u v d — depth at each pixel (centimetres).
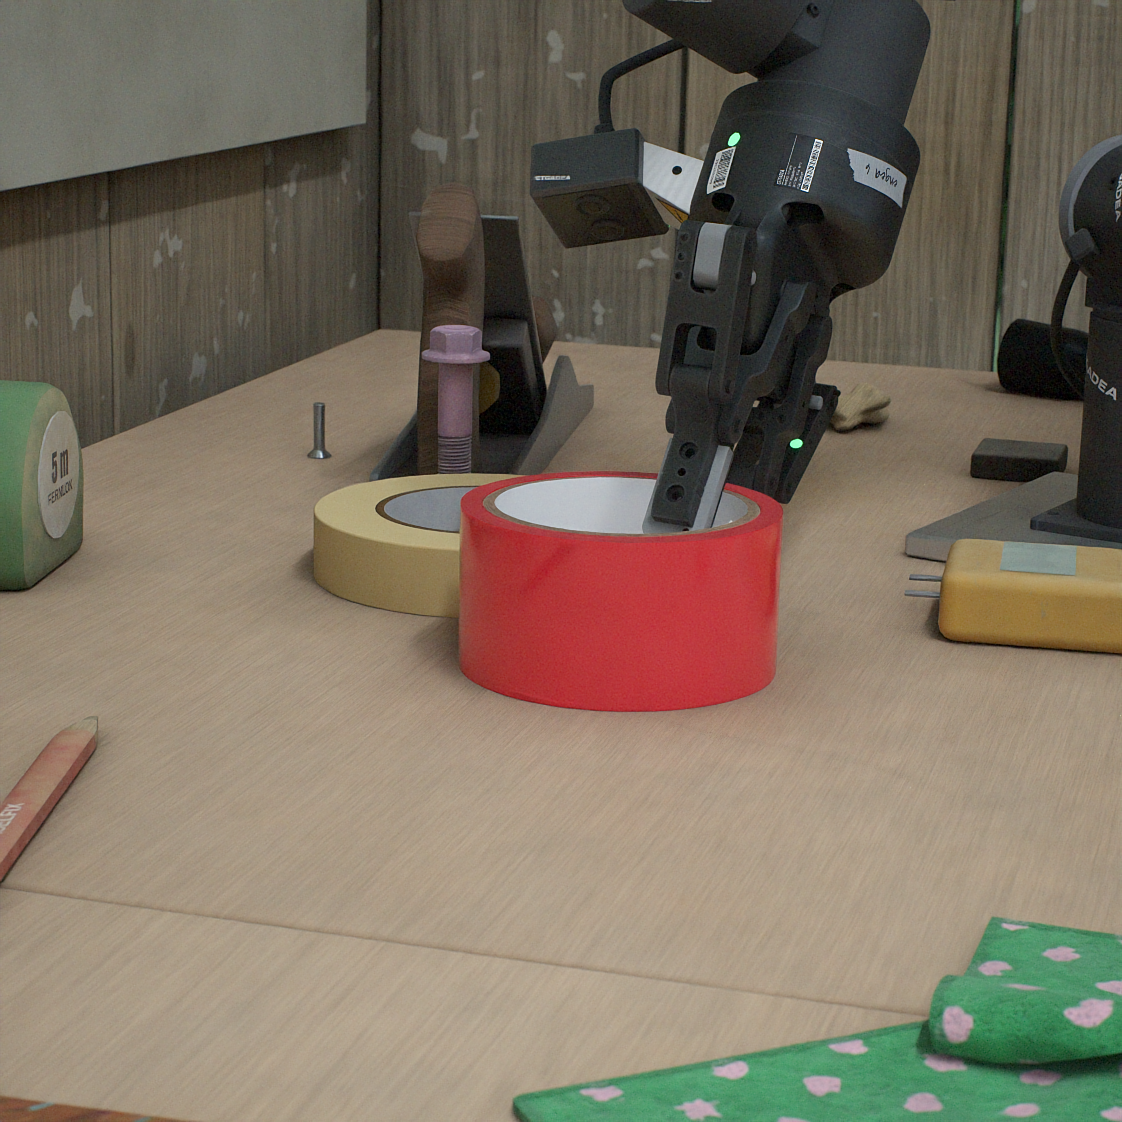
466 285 107.2
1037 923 64.0
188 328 139.1
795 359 91.4
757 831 70.8
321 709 80.7
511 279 113.3
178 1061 55.8
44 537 94.6
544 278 162.6
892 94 92.0
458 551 91.0
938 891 66.7
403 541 91.9
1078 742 79.2
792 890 66.5
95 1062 55.6
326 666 85.4
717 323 85.4
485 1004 59.1
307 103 147.1
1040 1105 53.4
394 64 162.3
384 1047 56.7
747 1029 58.1
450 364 104.1
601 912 64.7
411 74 162.1
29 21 115.1
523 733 78.8
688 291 85.9
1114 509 101.6
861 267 91.8
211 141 135.0
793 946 62.8
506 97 160.7
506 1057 56.3
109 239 129.7
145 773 74.3
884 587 97.3
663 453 121.0
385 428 125.3
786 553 102.2
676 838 70.1
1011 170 152.9
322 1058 56.1
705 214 91.6
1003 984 56.7
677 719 80.6
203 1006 58.6
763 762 76.6
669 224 95.7
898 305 156.6
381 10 161.9
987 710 82.3
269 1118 53.2
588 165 93.8
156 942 62.2
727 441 87.2
